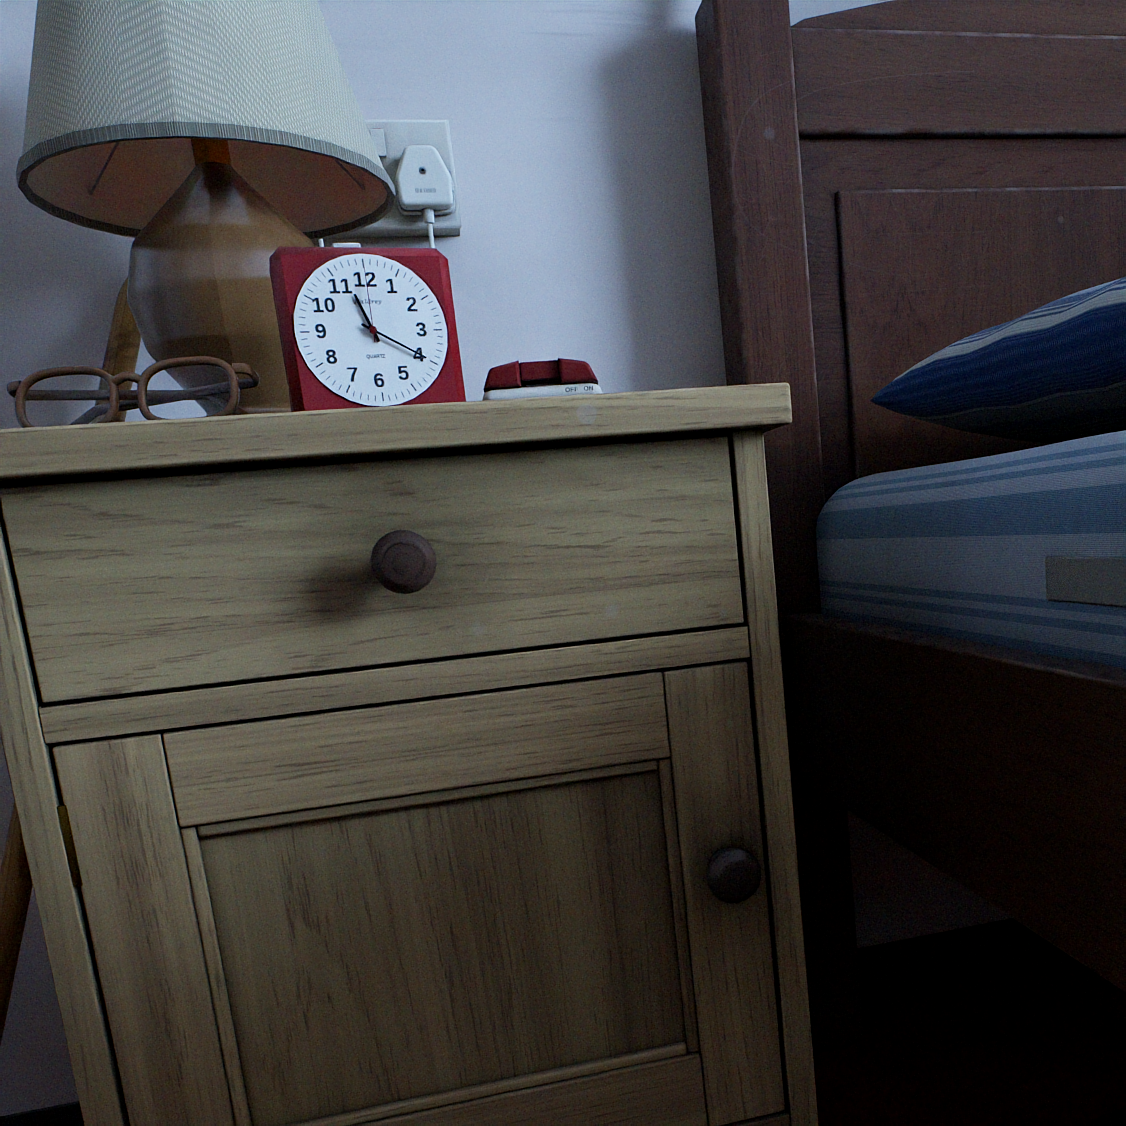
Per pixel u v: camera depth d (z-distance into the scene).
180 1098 0.618
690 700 0.659
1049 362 0.708
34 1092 0.975
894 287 1.001
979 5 0.981
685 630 0.669
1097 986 1.165
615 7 0.960
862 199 0.980
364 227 0.904
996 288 1.026
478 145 0.949
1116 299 0.653
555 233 0.976
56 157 0.743
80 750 0.577
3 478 0.538
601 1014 0.684
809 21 0.944
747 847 0.683
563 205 0.975
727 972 0.693
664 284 1.008
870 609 0.887
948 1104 0.963
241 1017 0.627
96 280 0.891
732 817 0.678
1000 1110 0.946
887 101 0.967
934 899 1.182
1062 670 0.549
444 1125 0.661
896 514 0.816
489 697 0.628
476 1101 0.665
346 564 0.596
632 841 0.672
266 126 0.659
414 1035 0.655
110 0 0.639
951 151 1.001
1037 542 0.622
